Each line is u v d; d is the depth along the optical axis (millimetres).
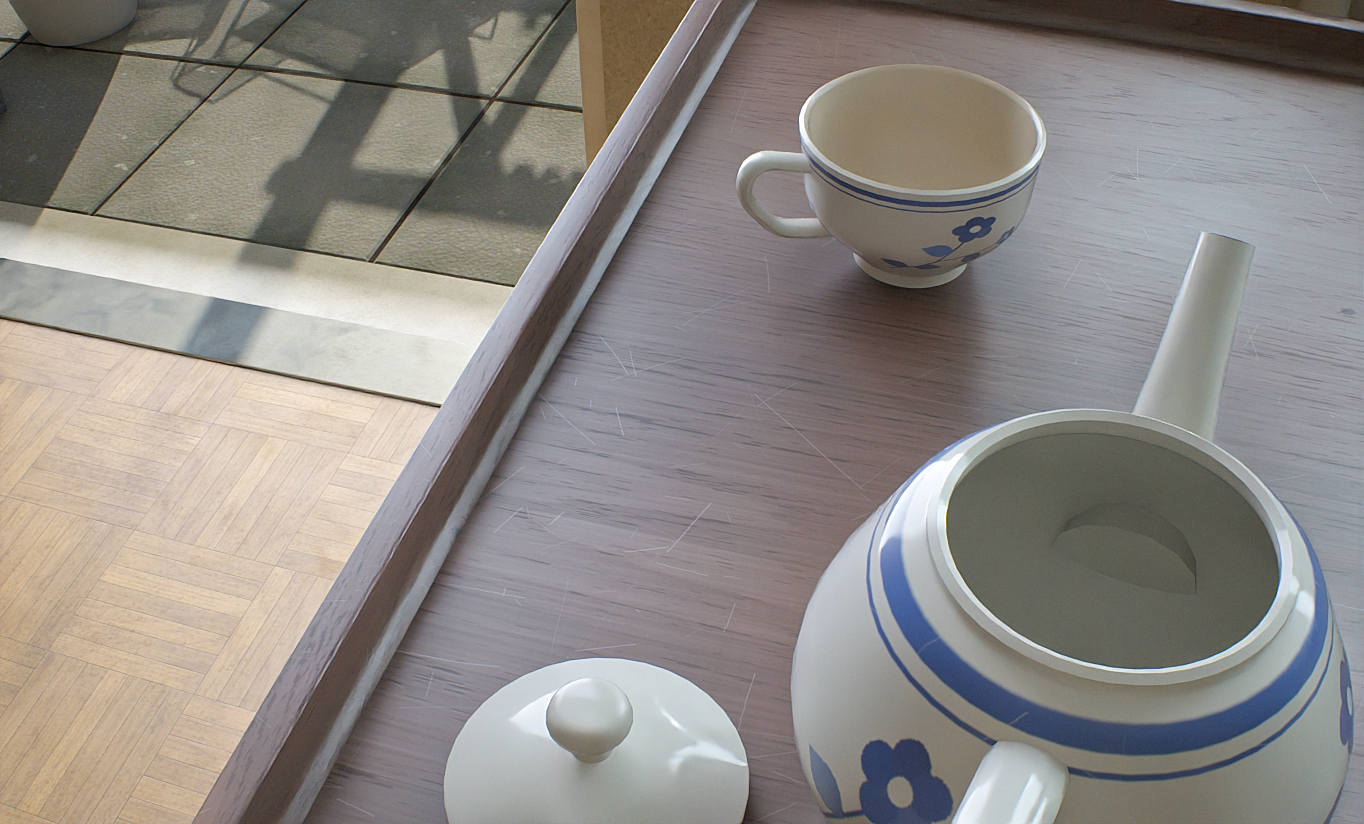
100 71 2139
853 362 540
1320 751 316
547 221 1826
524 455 508
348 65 2123
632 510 488
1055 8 722
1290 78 688
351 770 415
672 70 652
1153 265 580
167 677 1320
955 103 585
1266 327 552
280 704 405
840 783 334
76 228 1841
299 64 2130
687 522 484
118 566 1419
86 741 1267
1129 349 543
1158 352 416
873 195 524
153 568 1417
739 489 495
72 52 2187
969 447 345
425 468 473
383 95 2058
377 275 1752
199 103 2062
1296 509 482
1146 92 677
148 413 1582
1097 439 373
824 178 537
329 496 1487
